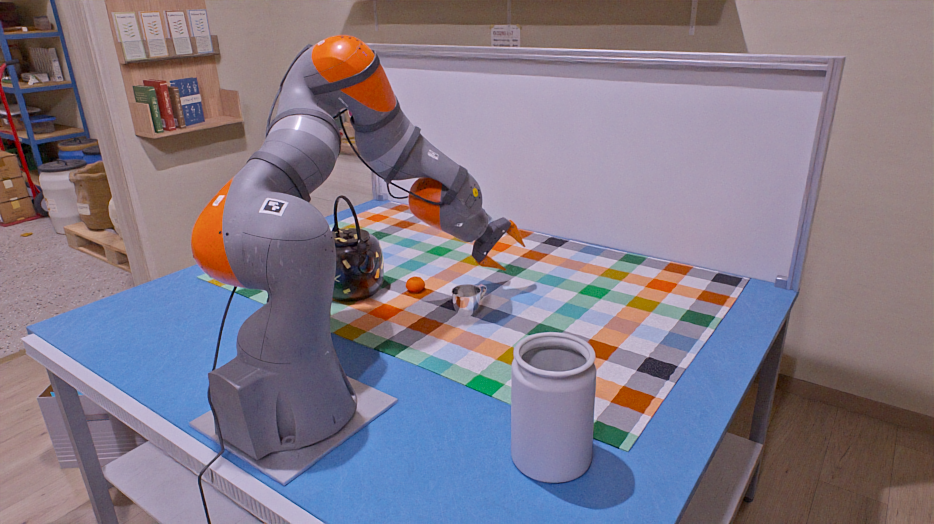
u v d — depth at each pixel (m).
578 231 2.050
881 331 2.213
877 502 1.937
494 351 1.426
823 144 1.523
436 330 1.522
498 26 2.704
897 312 2.164
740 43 2.176
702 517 1.602
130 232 3.183
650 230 1.899
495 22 2.708
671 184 1.813
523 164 2.092
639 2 2.329
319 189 2.953
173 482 1.768
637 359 1.380
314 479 1.065
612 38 2.432
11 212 4.656
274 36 3.563
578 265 1.864
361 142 1.356
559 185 2.036
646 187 1.861
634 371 1.336
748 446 1.846
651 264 1.858
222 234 1.019
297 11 3.390
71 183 4.284
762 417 1.826
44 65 5.215
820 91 1.517
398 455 1.115
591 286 1.729
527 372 0.994
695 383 1.296
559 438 1.000
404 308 1.635
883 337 2.216
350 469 1.085
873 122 2.024
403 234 2.147
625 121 1.833
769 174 1.647
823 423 2.294
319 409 1.138
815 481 2.026
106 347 1.494
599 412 1.209
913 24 1.884
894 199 2.060
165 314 1.646
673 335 1.472
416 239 2.099
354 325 1.556
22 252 4.107
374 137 1.330
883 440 2.200
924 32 1.875
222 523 1.624
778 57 1.520
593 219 2.003
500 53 1.979
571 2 2.481
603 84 1.836
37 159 5.037
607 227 1.982
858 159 2.082
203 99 3.291
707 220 1.785
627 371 1.337
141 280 3.294
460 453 1.116
